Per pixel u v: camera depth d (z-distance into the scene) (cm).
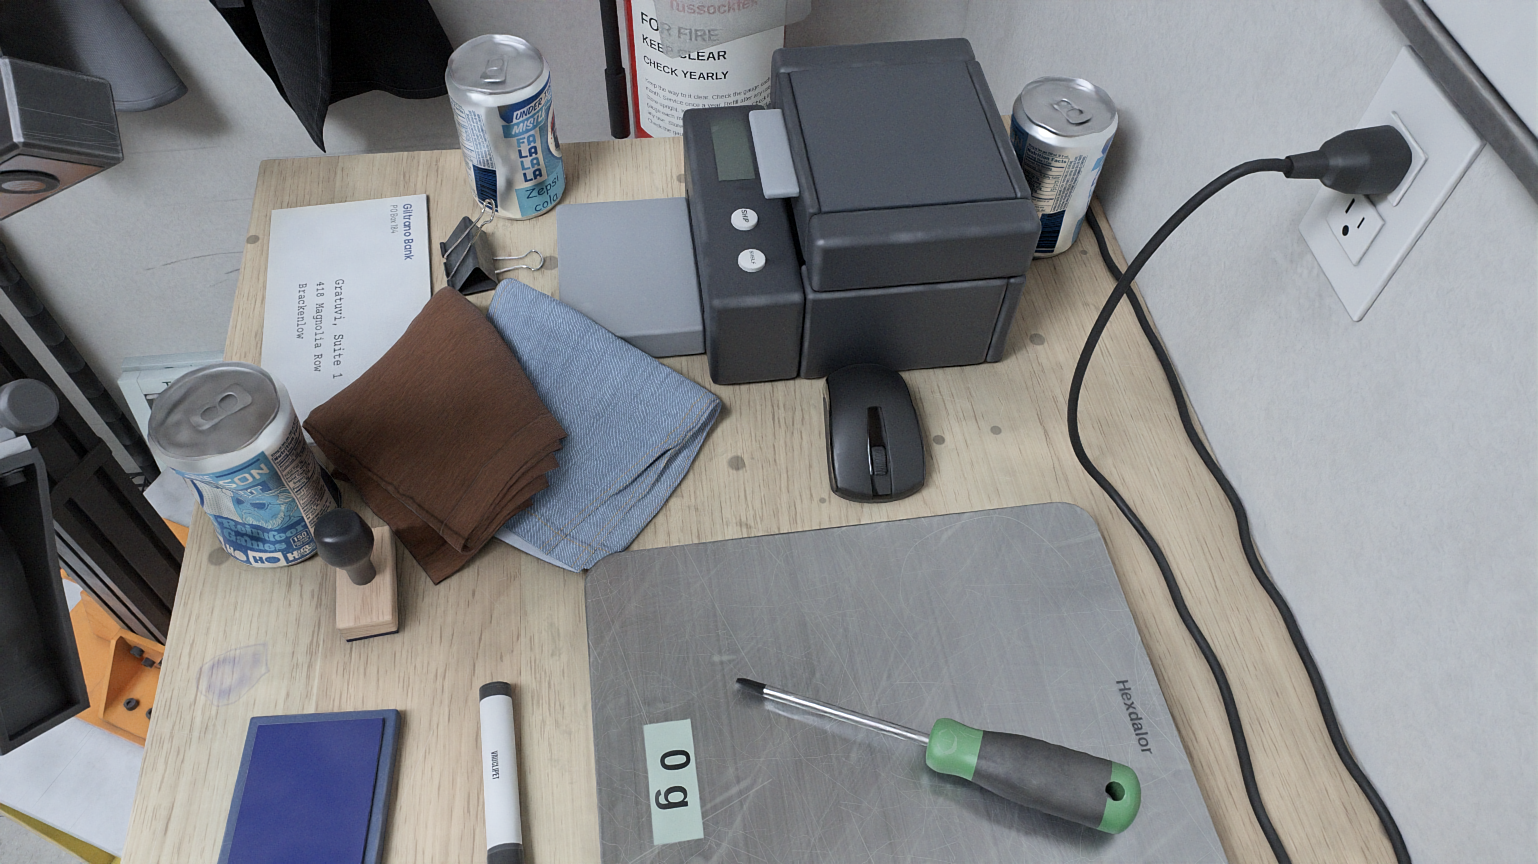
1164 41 74.8
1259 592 66.3
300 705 60.4
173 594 96.3
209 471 56.6
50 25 100.0
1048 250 81.1
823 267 65.8
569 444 70.0
